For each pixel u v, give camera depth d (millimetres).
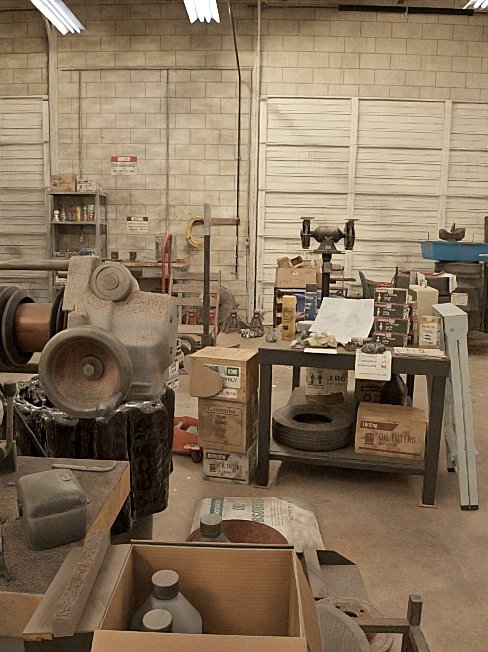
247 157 6921
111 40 6732
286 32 6645
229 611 787
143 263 6562
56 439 1512
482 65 6620
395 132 6789
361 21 6591
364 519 2174
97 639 581
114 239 7158
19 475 1016
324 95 6758
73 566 725
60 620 581
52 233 7069
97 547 727
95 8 6672
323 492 2412
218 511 2017
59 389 658
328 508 2264
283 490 2426
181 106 6843
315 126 6814
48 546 771
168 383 2920
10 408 989
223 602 784
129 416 1609
